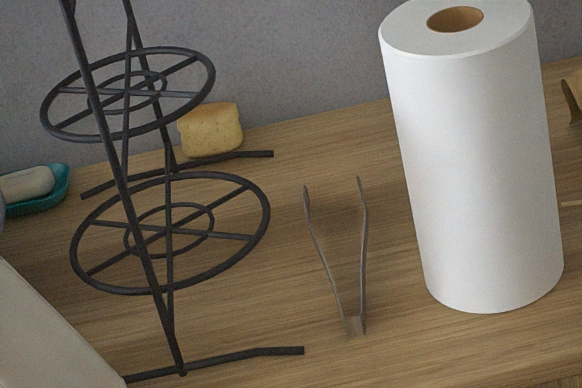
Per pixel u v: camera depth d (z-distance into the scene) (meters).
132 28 1.218
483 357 0.998
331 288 1.109
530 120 0.965
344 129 1.320
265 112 1.358
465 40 0.935
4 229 1.293
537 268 1.025
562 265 1.059
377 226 1.170
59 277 1.204
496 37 0.929
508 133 0.957
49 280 1.203
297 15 1.306
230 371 1.045
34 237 1.270
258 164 1.298
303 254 1.158
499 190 0.978
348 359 1.029
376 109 1.341
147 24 1.297
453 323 1.039
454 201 0.987
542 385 1.012
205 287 1.146
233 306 1.115
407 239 1.145
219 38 1.311
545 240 1.021
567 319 1.014
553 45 1.348
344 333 1.056
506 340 1.009
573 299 1.032
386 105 1.343
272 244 1.180
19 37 1.291
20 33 1.289
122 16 1.290
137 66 1.319
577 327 1.004
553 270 1.041
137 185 1.223
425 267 1.060
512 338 1.009
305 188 1.194
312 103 1.357
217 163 1.315
